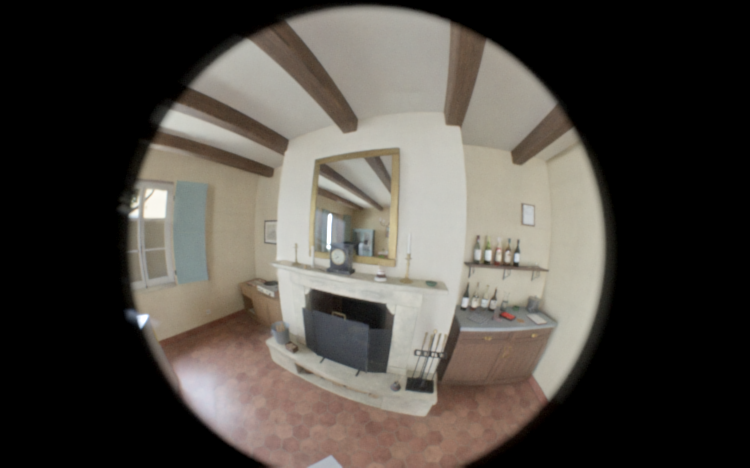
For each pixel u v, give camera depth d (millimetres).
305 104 956
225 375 958
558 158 751
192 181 1288
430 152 1047
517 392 759
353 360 1219
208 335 1430
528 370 825
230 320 1998
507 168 1228
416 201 1122
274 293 1904
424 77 642
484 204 1382
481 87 564
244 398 802
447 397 1046
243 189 2220
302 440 587
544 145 656
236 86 535
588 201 461
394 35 351
